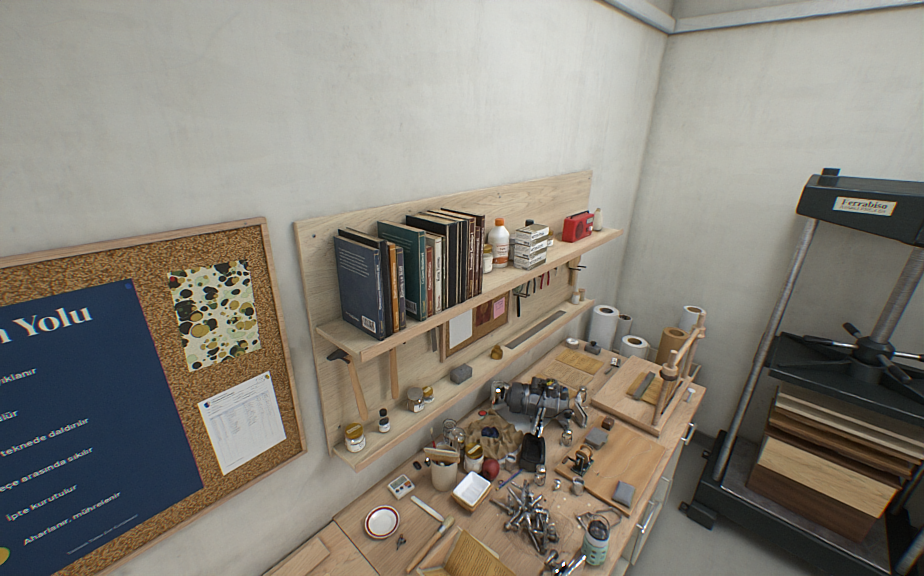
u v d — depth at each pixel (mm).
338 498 1301
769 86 2037
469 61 1195
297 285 978
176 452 861
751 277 2323
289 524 1175
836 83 1875
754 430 2545
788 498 2023
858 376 1777
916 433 1664
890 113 1788
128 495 813
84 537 775
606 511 1332
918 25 1668
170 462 857
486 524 1284
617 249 2645
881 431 1692
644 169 2554
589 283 2438
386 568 1155
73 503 746
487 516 1310
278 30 792
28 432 670
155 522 869
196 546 971
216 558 1022
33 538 715
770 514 2025
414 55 1045
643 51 2087
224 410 915
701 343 2616
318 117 901
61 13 577
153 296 749
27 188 600
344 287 1009
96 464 756
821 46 1874
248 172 823
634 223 2693
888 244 1907
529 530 1250
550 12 1418
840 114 1894
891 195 1436
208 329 839
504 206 1509
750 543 2144
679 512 2310
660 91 2372
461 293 1157
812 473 1916
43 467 698
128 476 803
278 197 884
